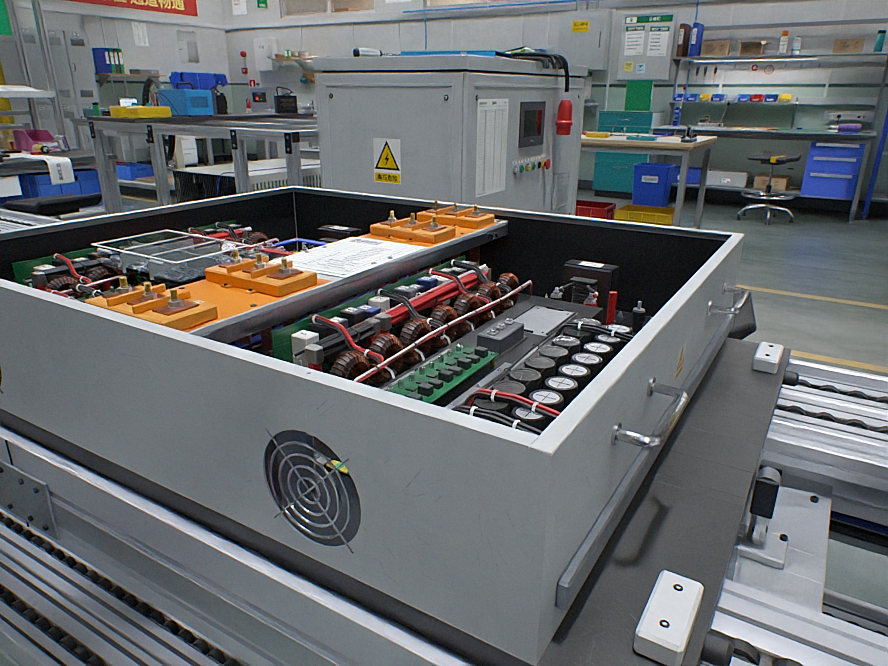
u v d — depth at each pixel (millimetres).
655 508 652
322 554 569
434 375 702
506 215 1260
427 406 467
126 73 9208
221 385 573
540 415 588
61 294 907
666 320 648
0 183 3604
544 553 437
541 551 437
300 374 518
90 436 734
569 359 754
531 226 1239
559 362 722
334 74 2129
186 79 9880
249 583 614
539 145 2403
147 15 9311
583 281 1088
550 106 2420
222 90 10619
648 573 564
